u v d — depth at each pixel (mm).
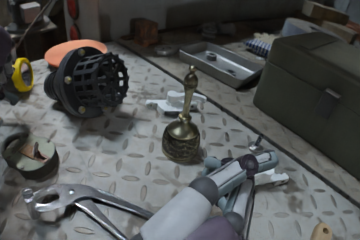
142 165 312
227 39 794
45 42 2663
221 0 904
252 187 173
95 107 359
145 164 314
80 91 312
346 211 281
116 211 252
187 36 758
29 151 268
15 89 376
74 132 342
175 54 620
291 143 388
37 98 396
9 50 251
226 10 967
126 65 536
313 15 1205
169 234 116
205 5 857
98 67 298
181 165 321
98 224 236
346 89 304
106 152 321
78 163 297
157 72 525
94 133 347
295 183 316
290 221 266
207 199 137
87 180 279
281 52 371
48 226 220
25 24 603
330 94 308
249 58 676
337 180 328
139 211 248
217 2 894
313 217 272
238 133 391
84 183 274
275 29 1073
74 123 358
